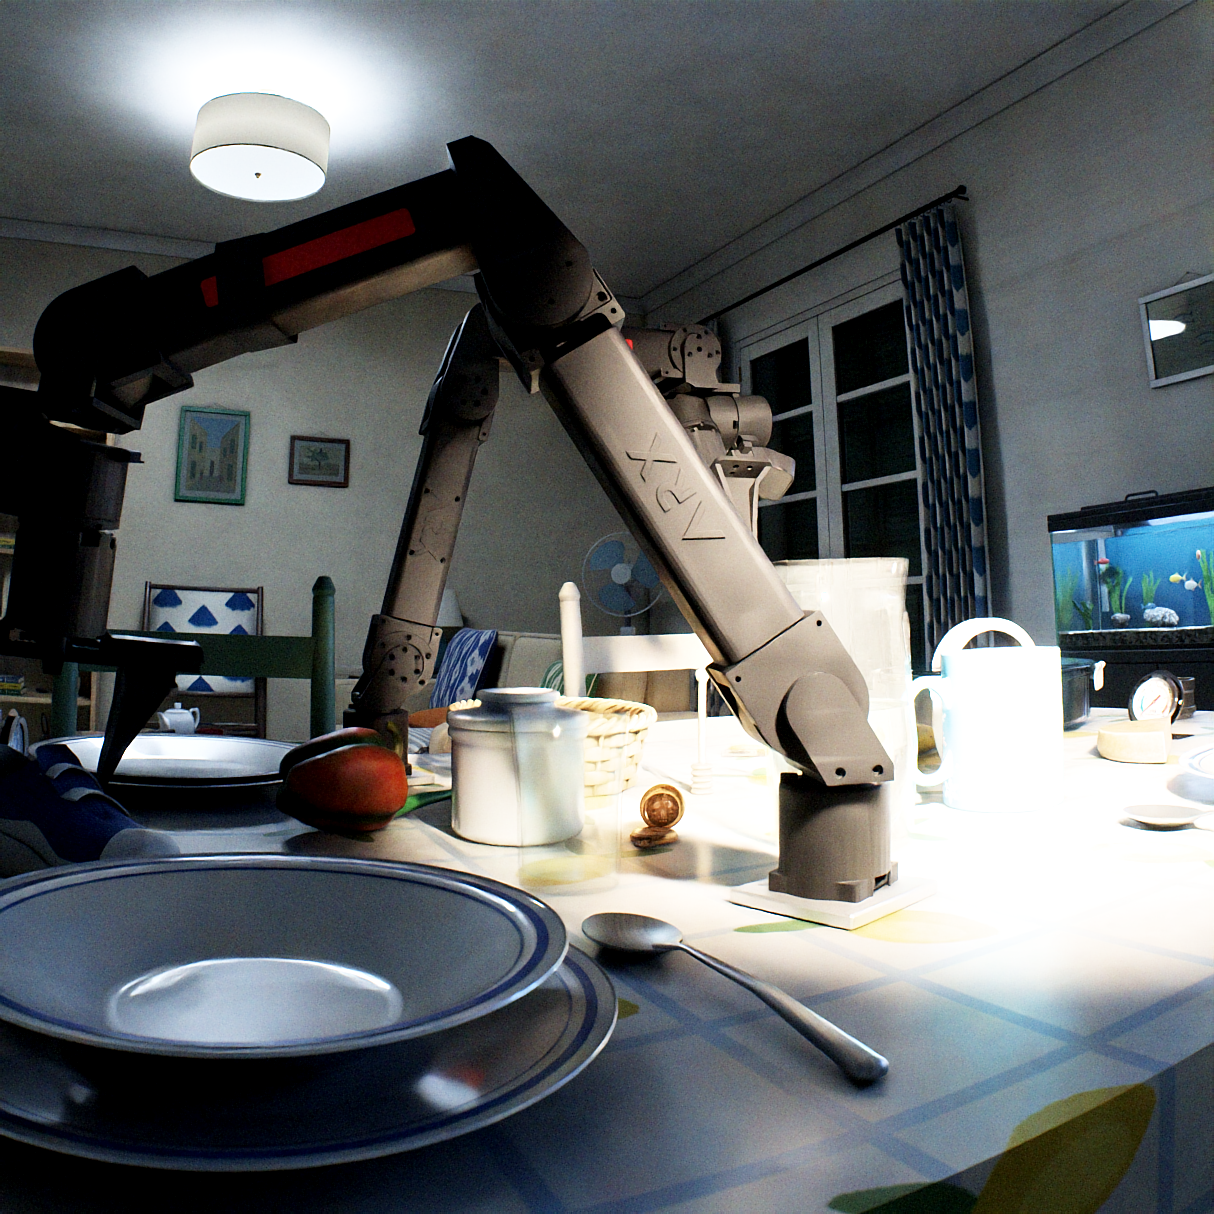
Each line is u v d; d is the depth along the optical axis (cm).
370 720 85.9
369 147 388.1
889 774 47.1
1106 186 294.4
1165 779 72.3
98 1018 27.4
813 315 436.9
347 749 65.6
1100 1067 26.5
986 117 345.5
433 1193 21.7
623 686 298.7
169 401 465.9
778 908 47.1
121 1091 24.5
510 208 52.9
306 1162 19.5
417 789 84.0
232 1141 20.9
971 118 352.3
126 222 456.0
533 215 52.9
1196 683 210.1
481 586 510.5
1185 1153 24.8
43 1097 22.0
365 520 493.5
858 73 332.6
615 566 502.2
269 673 123.1
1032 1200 22.1
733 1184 22.2
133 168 398.4
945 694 72.4
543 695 67.8
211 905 37.6
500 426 535.3
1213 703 204.9
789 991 36.5
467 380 95.3
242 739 90.9
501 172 53.4
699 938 43.9
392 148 389.5
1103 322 292.2
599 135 381.0
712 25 306.0
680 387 106.0
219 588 439.8
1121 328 285.5
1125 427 280.8
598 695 305.3
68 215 444.6
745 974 34.8
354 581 484.1
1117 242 289.2
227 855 41.3
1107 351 289.8
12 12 281.7
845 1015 33.6
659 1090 28.1
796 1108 26.4
